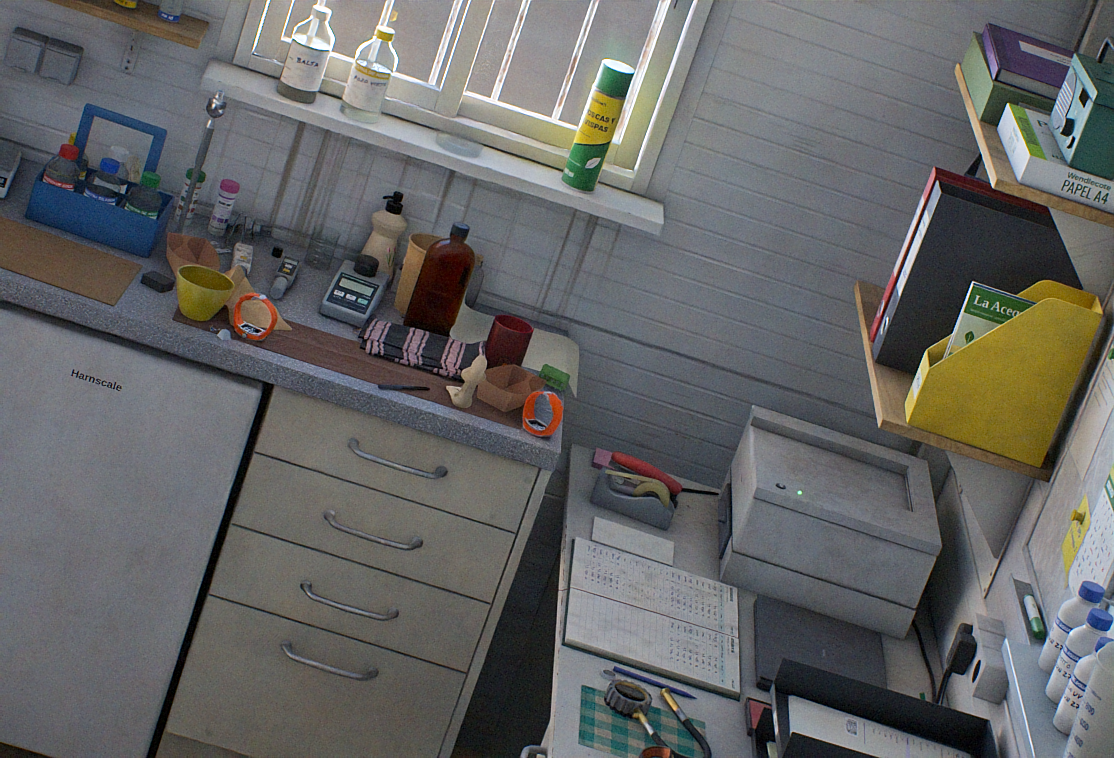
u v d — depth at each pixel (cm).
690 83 599.6
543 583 635.8
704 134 603.2
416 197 608.9
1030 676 446.4
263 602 574.7
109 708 580.8
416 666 578.4
